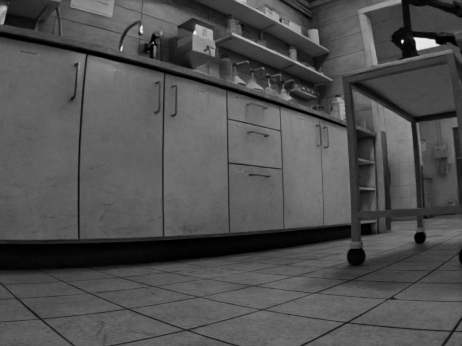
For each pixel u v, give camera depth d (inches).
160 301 34.49
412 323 22.90
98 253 59.20
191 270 55.67
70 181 53.85
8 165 47.01
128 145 61.63
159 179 65.47
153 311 30.53
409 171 240.33
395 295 32.05
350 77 55.62
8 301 29.42
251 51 116.86
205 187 72.69
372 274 44.82
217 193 74.72
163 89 68.05
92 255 58.39
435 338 19.10
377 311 27.37
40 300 31.43
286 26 125.17
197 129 72.52
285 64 127.73
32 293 34.04
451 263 45.79
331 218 104.09
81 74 56.16
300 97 141.01
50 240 51.35
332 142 108.01
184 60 98.28
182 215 68.27
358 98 136.94
